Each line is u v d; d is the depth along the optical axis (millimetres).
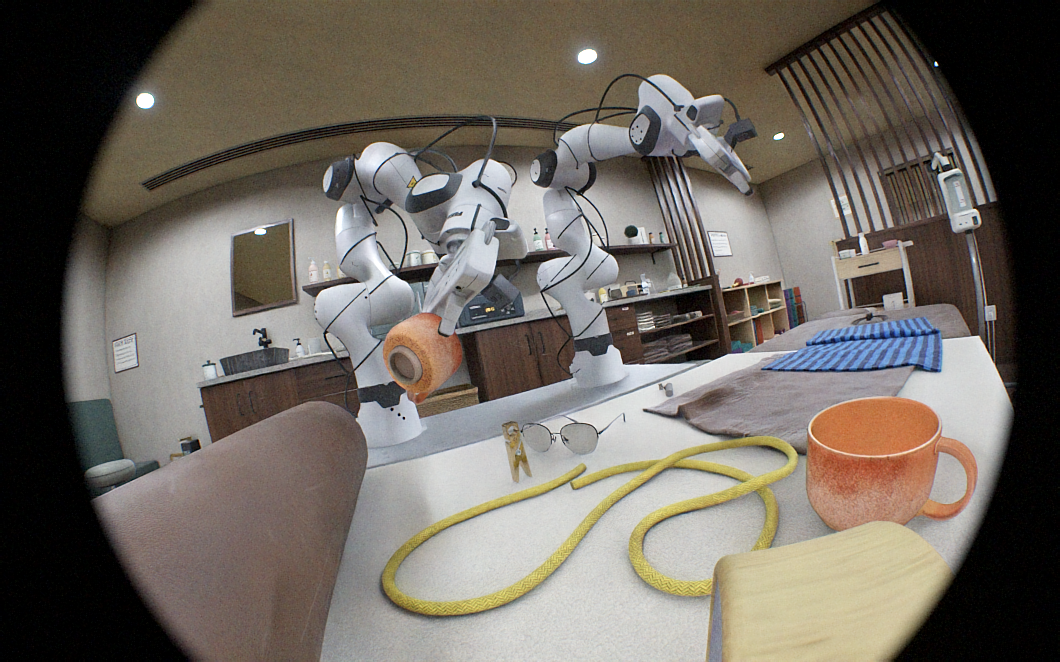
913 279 1136
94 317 902
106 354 1037
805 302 4043
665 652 106
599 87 1978
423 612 156
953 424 133
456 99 1856
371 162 582
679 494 260
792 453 232
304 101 1347
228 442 153
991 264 566
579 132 757
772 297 3767
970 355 199
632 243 2849
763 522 179
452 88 1732
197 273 1541
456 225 430
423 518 301
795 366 501
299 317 1895
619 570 184
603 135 733
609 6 1198
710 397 452
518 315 2107
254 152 1545
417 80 1563
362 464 362
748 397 444
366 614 153
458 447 600
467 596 177
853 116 2019
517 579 193
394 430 670
